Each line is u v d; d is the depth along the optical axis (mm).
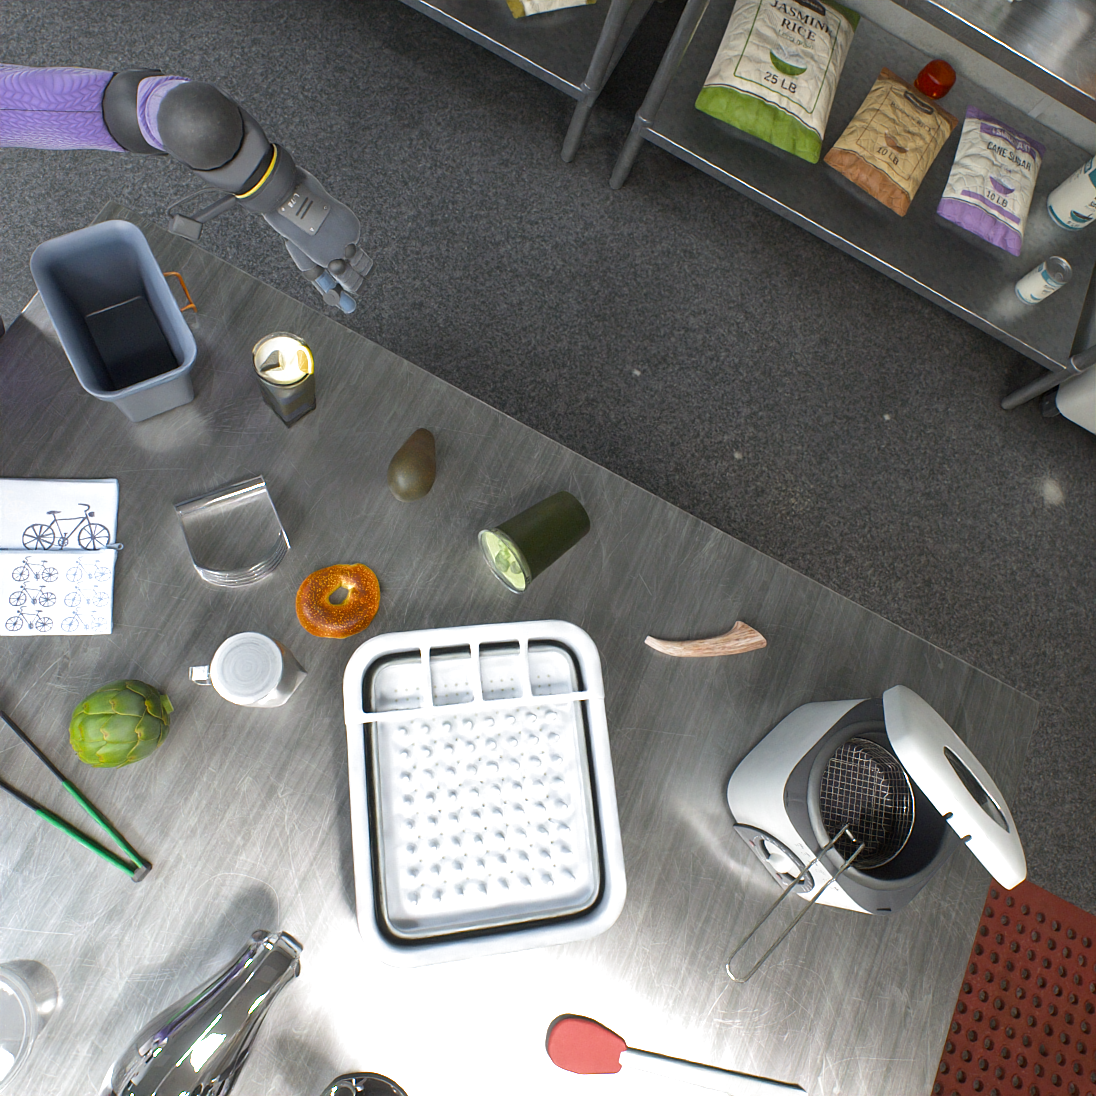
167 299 1040
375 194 2254
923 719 947
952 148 2349
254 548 1120
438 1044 1019
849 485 2320
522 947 997
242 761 1054
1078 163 2435
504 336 2227
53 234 2055
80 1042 947
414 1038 1015
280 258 2156
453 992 1036
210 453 1140
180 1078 850
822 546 2258
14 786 997
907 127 2221
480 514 1193
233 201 823
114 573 1078
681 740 1169
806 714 1148
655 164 2457
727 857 1142
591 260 2336
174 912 998
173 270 1192
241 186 797
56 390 1120
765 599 1247
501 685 1098
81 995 958
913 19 2391
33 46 2167
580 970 1071
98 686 1042
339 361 1208
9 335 1125
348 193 2239
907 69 2391
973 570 2330
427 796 1035
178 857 1013
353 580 1113
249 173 793
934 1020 1142
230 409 1160
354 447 1181
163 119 741
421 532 1169
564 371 2236
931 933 1171
